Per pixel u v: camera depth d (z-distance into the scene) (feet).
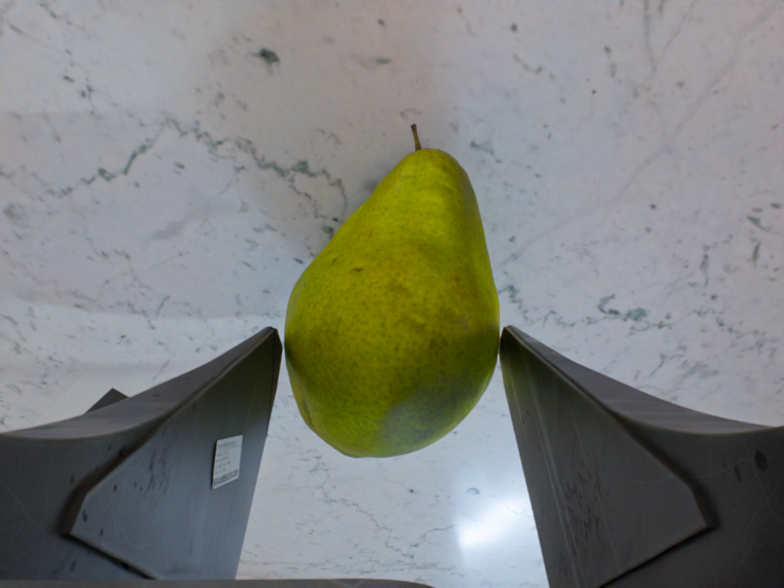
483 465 0.831
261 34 0.458
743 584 0.175
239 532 0.384
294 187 0.544
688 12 0.450
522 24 0.455
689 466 0.204
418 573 1.040
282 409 0.748
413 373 0.403
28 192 0.545
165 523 0.261
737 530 0.177
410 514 0.913
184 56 0.468
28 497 0.168
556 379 0.340
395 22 0.453
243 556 0.995
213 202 0.554
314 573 1.037
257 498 0.880
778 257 0.601
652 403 0.279
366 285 0.417
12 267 0.600
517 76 0.481
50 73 0.475
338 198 0.552
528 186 0.546
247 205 0.556
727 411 0.760
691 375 0.715
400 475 0.844
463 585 1.073
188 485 0.288
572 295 0.631
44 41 0.459
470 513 0.913
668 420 0.243
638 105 0.497
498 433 0.784
